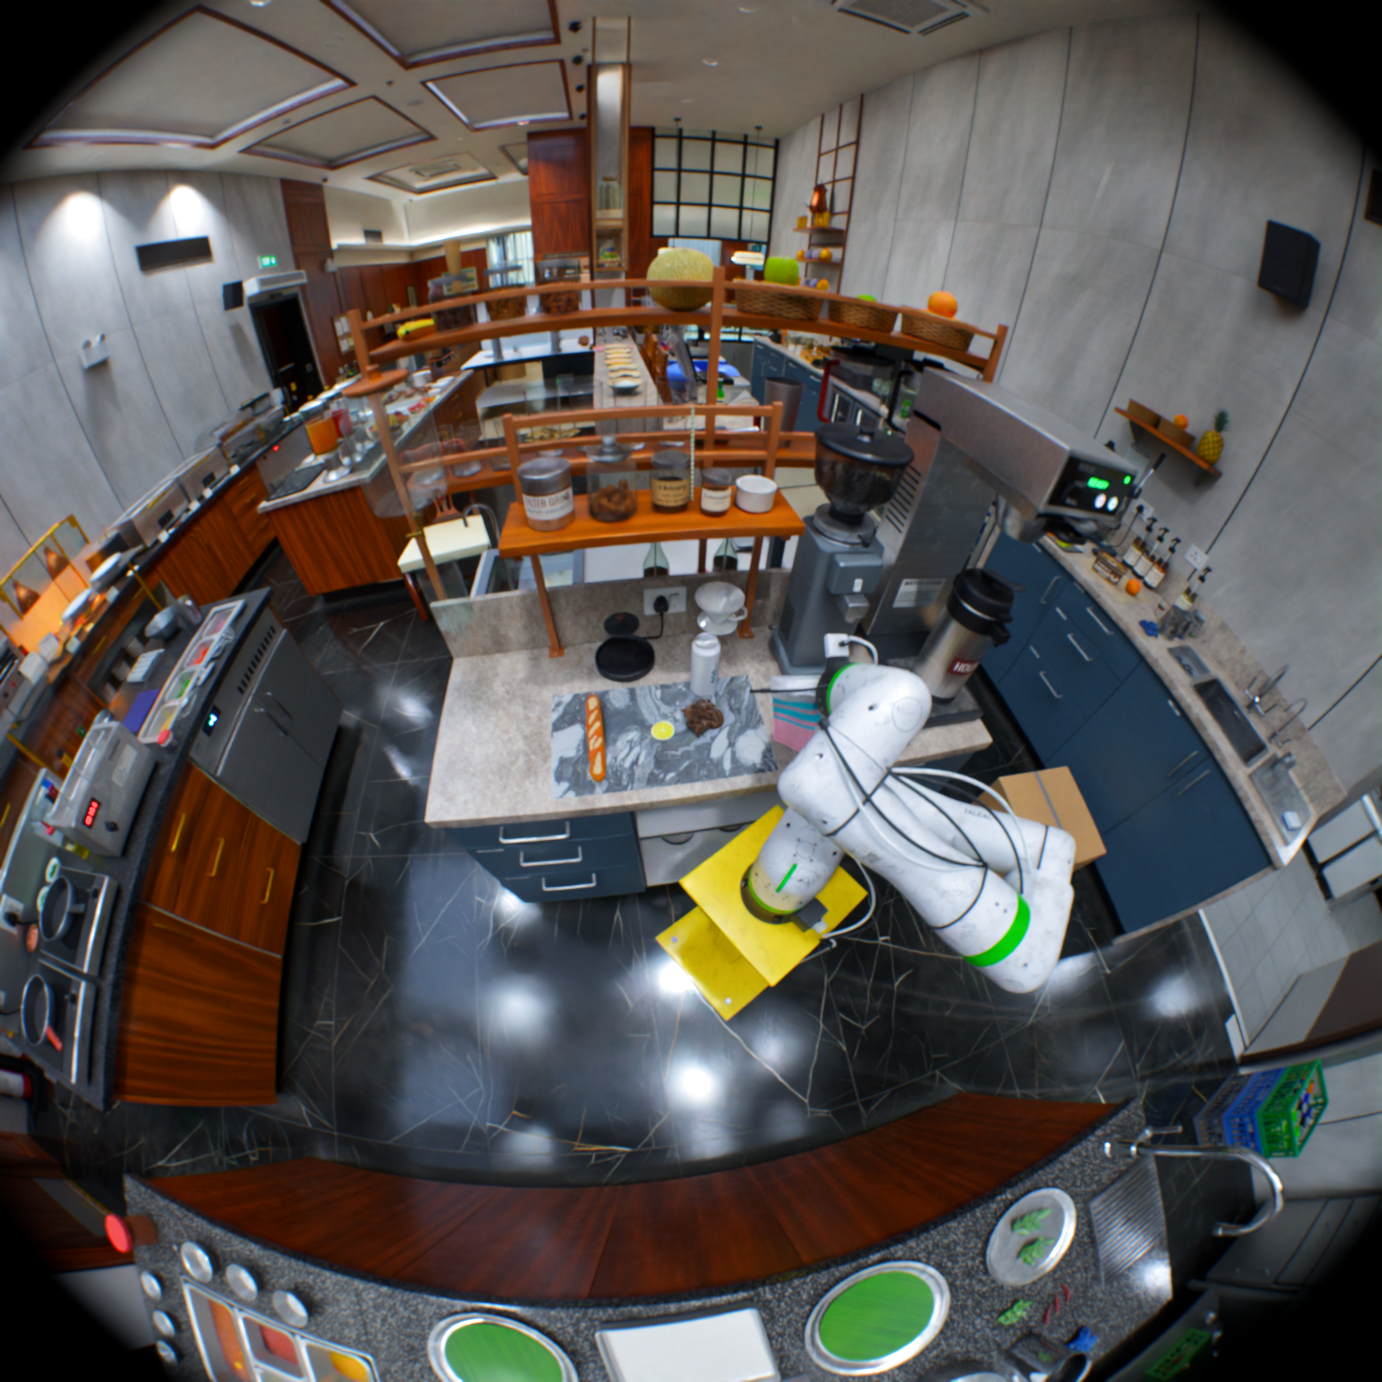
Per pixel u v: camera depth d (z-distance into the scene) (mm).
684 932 1582
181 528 2069
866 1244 428
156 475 2111
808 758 554
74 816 534
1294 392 617
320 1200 507
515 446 803
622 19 1104
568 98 2405
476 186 5447
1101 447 590
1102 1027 1195
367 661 2413
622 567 1524
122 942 546
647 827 1267
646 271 5275
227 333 2488
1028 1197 392
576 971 1474
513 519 866
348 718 2139
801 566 1029
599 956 1517
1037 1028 1256
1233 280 633
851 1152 901
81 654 1266
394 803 1852
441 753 1031
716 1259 476
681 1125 1129
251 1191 405
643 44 1478
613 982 1458
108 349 1164
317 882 1557
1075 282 1466
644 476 2476
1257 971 1109
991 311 2167
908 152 2056
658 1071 1255
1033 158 1192
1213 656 1330
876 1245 407
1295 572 858
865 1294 322
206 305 2053
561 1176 974
